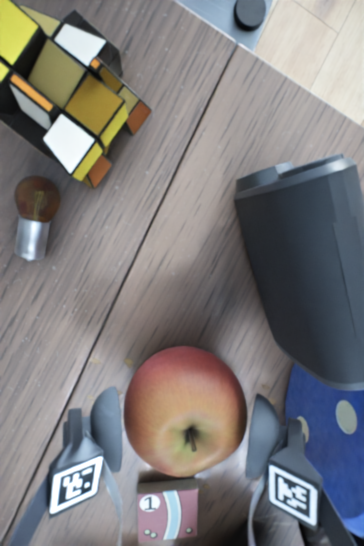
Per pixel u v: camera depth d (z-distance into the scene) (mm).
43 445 206
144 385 153
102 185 178
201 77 173
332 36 868
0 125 165
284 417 227
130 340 199
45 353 194
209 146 181
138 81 169
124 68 167
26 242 162
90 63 115
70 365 197
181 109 175
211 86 174
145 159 178
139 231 186
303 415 197
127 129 166
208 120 178
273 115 182
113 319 195
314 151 190
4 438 202
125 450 215
